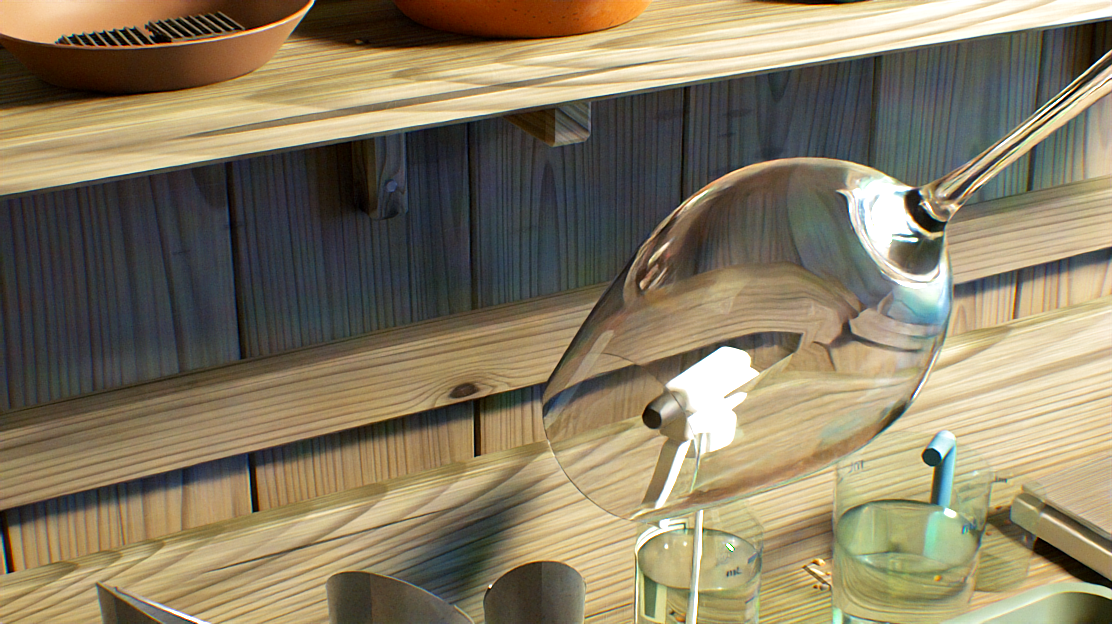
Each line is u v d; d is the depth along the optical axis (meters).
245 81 0.678
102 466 0.929
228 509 1.011
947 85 1.155
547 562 0.929
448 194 1.007
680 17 0.763
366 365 0.985
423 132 0.985
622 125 1.046
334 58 0.707
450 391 1.018
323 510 0.977
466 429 1.071
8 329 0.910
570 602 0.948
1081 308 1.223
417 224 1.004
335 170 0.968
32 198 0.891
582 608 0.963
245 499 1.014
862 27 0.775
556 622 0.948
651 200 1.075
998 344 1.182
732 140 1.087
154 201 0.923
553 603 0.941
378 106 0.678
